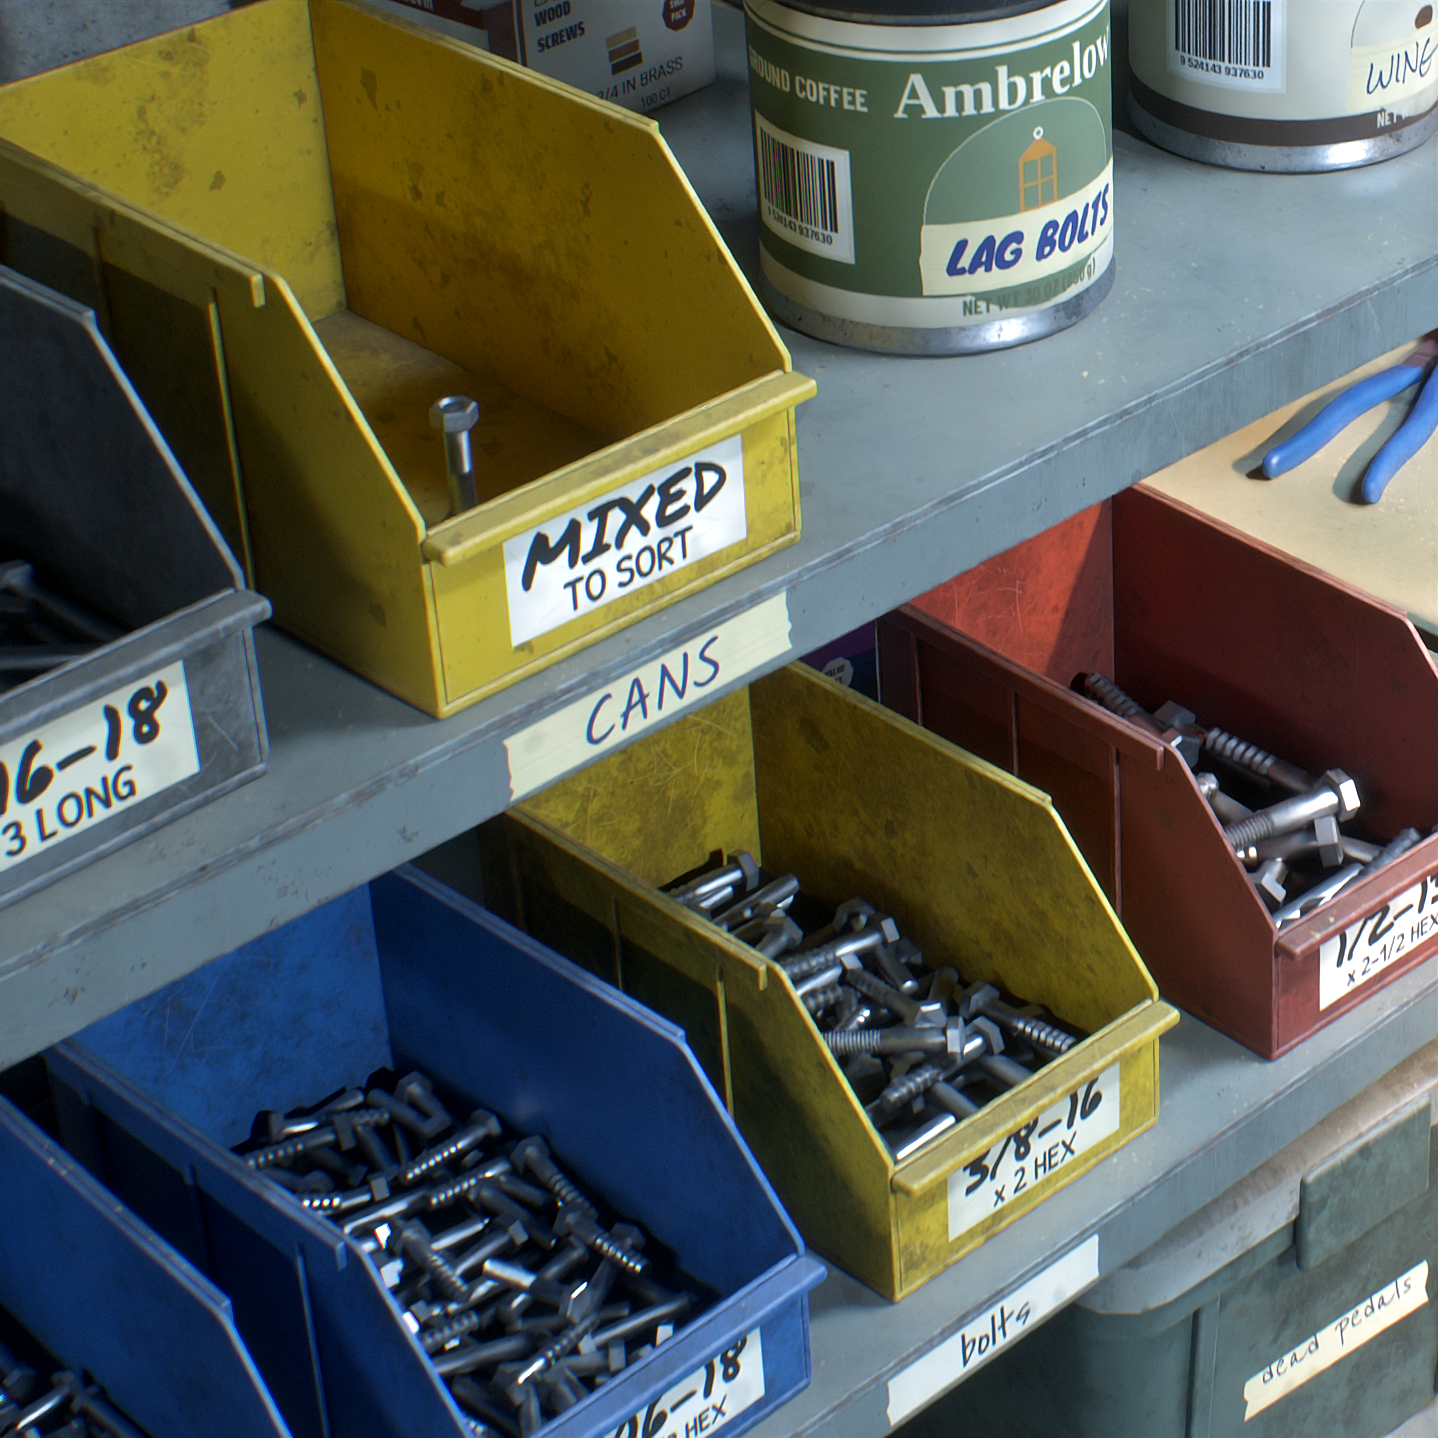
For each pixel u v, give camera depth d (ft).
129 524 3.311
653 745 4.794
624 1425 3.948
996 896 4.677
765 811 4.981
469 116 3.825
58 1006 3.128
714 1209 4.186
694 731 4.846
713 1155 4.143
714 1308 4.021
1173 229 4.394
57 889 3.164
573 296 3.817
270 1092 4.430
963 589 5.129
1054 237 4.079
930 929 4.808
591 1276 4.273
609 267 3.754
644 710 3.561
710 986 4.348
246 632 3.251
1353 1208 5.099
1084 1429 5.074
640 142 3.638
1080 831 4.858
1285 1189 4.980
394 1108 4.477
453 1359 4.087
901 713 5.062
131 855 3.211
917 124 3.946
